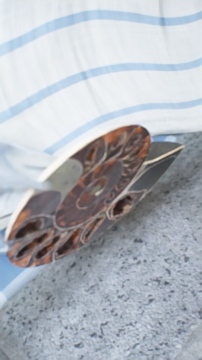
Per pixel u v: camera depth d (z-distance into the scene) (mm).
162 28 240
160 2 236
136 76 231
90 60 210
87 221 200
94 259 382
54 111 201
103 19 212
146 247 362
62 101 203
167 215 388
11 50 182
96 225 219
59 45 197
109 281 347
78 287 359
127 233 393
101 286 346
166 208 398
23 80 188
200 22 261
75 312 335
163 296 305
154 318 292
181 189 414
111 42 217
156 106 242
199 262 318
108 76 219
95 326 312
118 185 193
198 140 486
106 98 220
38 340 328
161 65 244
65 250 216
